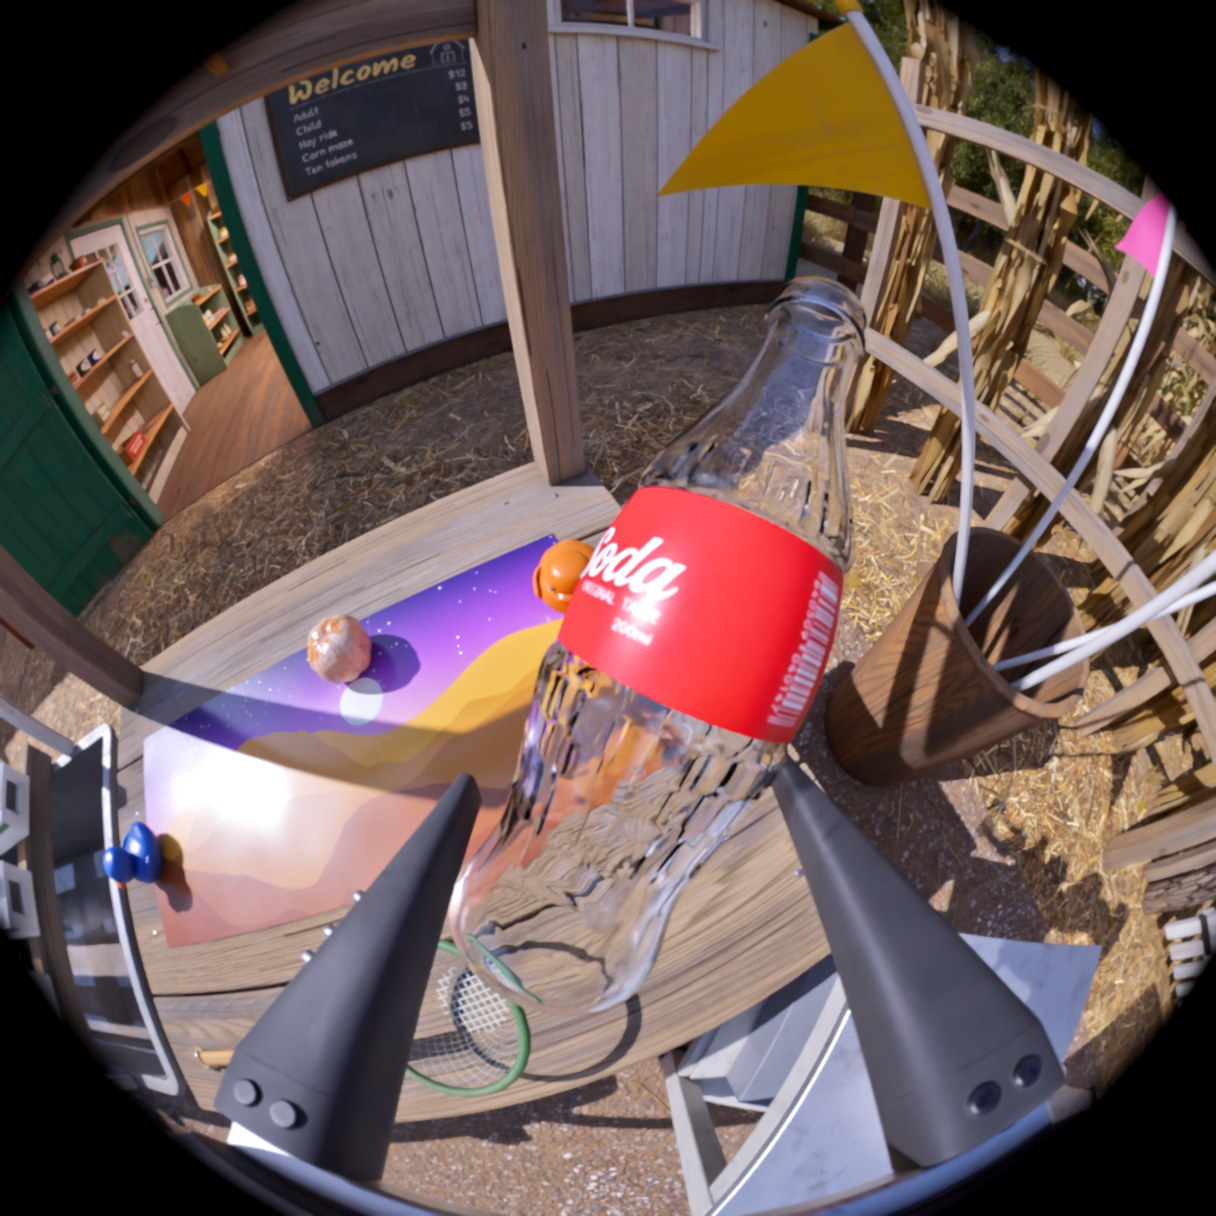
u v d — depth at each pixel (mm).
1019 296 667
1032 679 402
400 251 1356
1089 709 896
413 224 1283
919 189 196
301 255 1124
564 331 373
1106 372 541
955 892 708
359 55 90
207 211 1889
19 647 1138
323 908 274
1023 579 586
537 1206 320
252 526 1434
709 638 62
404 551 482
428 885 63
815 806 73
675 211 1709
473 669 399
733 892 291
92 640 300
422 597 444
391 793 336
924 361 1040
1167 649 499
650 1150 441
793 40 795
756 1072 367
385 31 79
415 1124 447
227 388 2416
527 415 475
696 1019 236
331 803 327
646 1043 226
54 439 734
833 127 177
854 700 813
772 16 649
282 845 301
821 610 67
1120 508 1458
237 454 1769
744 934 272
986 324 825
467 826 85
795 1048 381
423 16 79
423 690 388
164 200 1356
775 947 263
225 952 230
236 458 1747
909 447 1561
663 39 790
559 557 372
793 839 76
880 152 182
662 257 1927
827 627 68
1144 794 681
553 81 925
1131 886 531
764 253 2100
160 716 363
